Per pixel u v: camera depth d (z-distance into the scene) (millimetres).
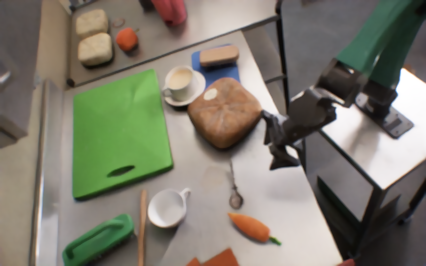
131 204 942
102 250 841
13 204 845
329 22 2395
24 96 537
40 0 709
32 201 920
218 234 843
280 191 867
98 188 970
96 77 1321
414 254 1515
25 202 891
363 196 1384
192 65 1178
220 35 1301
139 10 1496
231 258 801
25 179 921
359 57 665
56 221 955
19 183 893
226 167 938
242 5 1360
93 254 837
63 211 978
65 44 1478
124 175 974
